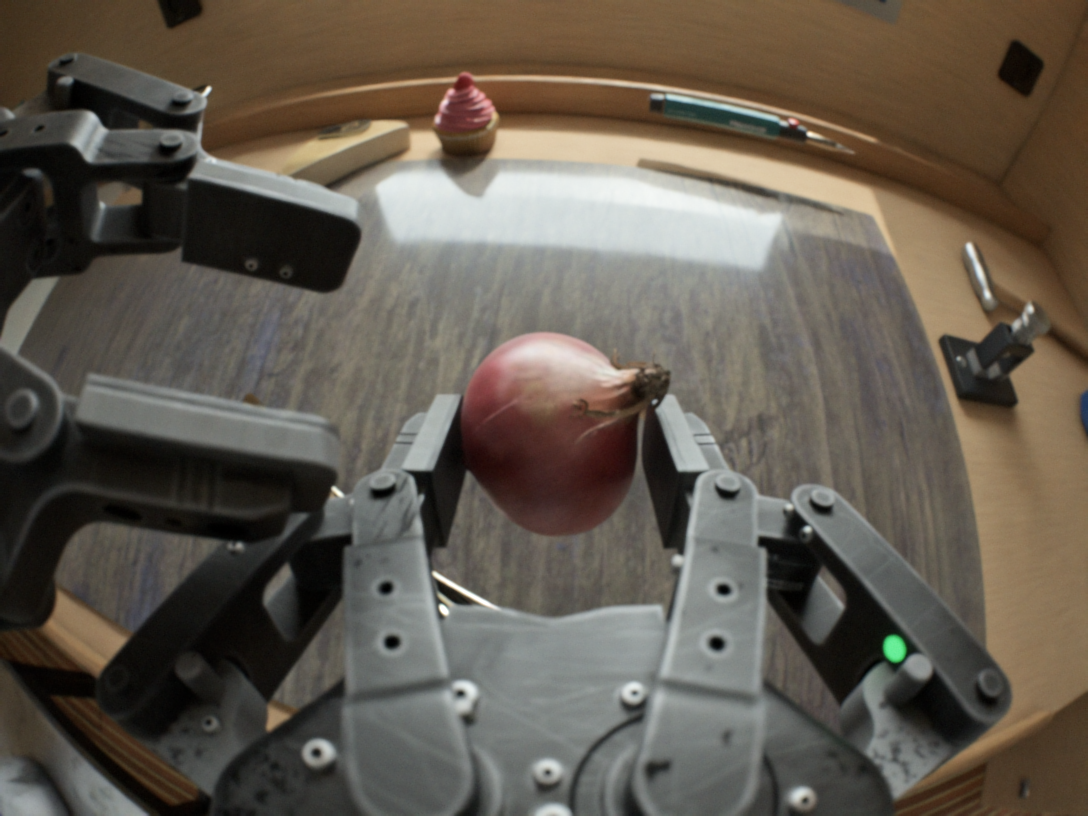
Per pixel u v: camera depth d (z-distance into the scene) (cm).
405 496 8.2
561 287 31.9
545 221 35.3
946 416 27.1
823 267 33.7
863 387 28.2
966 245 35.0
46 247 5.2
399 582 5.7
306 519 7.6
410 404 27.6
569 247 33.8
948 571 21.7
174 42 41.7
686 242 34.3
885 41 37.9
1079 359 31.0
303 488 6.0
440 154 41.0
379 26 47.3
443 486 10.0
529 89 41.9
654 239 34.4
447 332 30.1
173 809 23.7
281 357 29.4
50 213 41.8
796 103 50.9
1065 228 35.3
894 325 31.0
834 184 40.7
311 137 45.0
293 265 8.4
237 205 6.8
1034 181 40.0
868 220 37.6
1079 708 42.4
